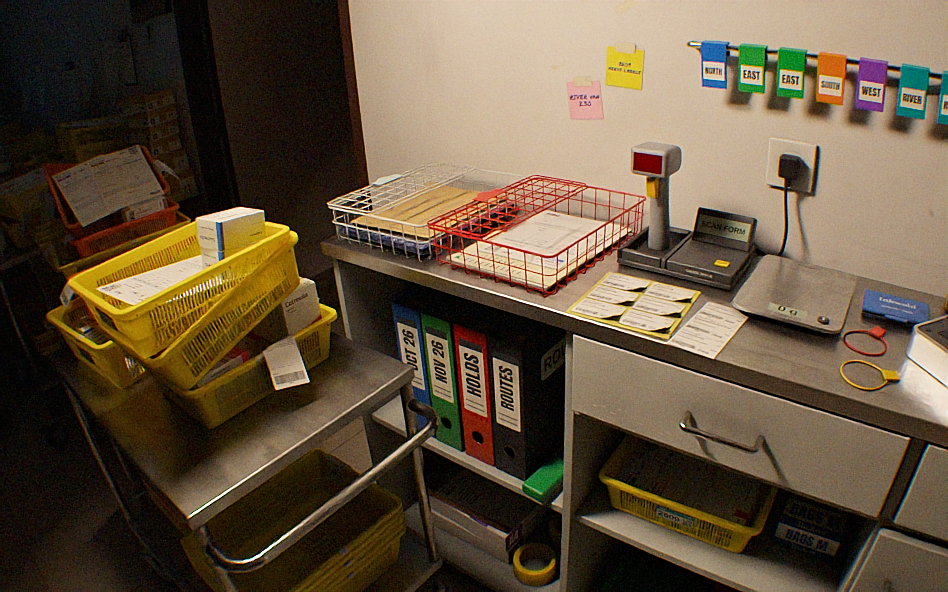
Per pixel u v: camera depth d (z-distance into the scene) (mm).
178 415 956
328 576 1081
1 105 4758
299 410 959
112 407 980
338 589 1103
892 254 895
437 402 1276
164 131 2167
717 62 925
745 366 743
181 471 831
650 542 1030
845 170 899
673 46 1005
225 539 1203
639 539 1039
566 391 981
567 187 1272
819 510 970
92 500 1780
